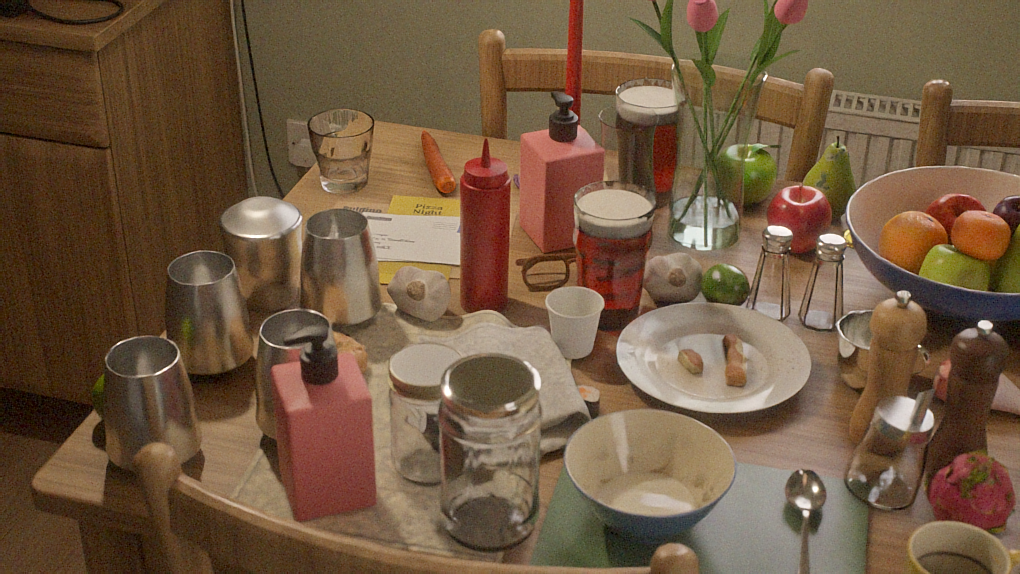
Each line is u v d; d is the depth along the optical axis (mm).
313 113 2664
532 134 1776
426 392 1350
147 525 1391
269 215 1627
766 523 1377
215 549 1257
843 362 1544
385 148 2023
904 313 1401
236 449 1469
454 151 2018
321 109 2655
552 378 1518
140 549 1467
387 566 1182
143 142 2376
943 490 1321
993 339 1364
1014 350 1629
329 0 2538
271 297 1664
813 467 1454
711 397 1538
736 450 1476
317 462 1341
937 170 1787
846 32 2302
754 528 1371
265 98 2678
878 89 2334
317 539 1201
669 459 1406
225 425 1501
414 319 1661
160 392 1378
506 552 1347
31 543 2454
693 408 1501
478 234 1616
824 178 1831
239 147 2720
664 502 1372
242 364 1591
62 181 2321
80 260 2395
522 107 2534
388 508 1390
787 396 1520
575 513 1386
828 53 2328
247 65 2653
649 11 2379
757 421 1516
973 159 2236
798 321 1673
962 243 1611
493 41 2024
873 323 1417
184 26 2443
